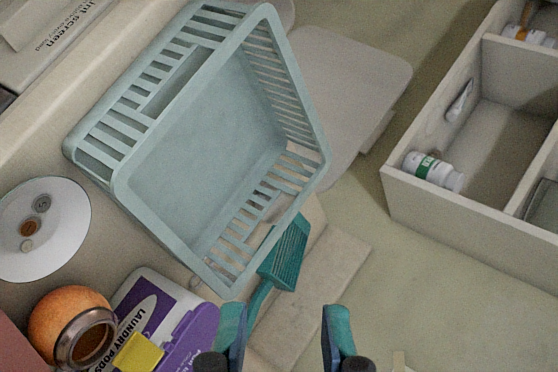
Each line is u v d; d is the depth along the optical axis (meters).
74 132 0.574
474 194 1.080
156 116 0.661
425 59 1.299
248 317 0.959
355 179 1.183
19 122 0.558
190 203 0.769
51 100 0.561
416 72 1.287
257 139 0.831
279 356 1.009
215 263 0.874
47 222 0.593
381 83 1.259
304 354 1.018
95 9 0.664
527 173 0.881
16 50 0.661
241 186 0.840
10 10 0.651
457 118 1.123
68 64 0.585
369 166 1.190
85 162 0.607
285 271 0.988
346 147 1.193
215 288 0.713
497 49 1.052
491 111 1.167
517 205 0.859
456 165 1.124
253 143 0.827
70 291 0.611
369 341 0.996
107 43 0.584
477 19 1.317
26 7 0.650
